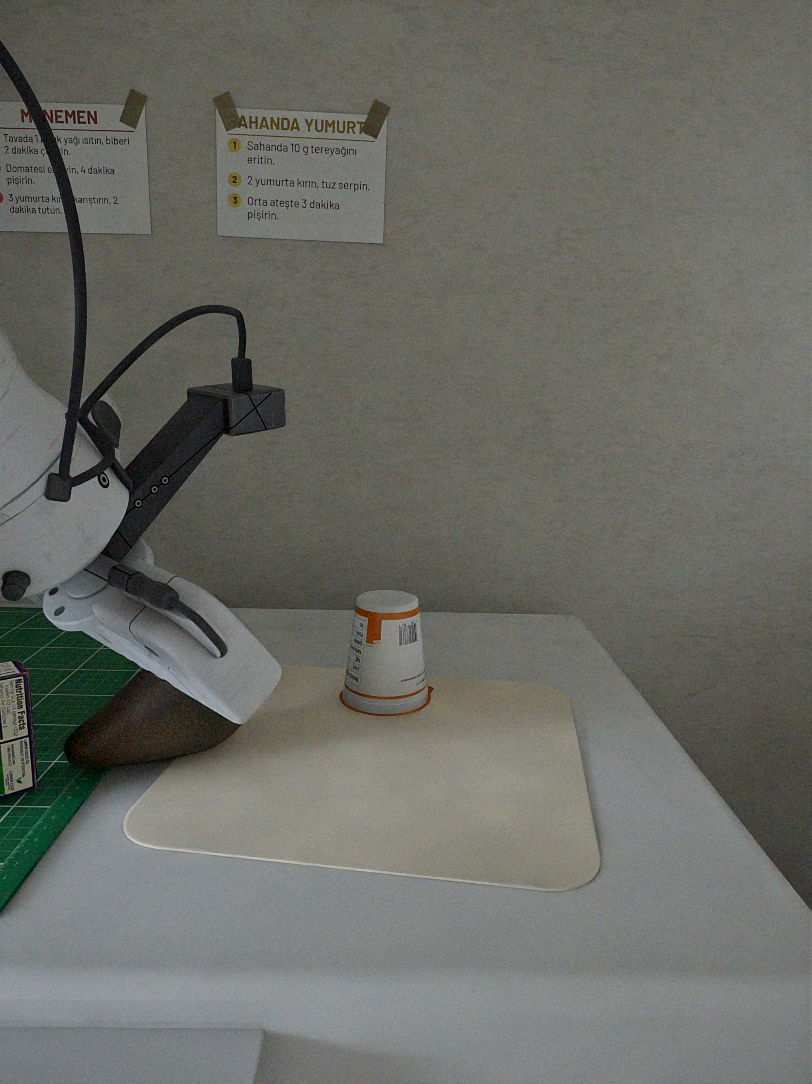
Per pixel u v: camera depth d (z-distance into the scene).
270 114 0.769
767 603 0.889
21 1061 0.279
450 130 0.776
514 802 0.429
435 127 0.775
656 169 0.787
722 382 0.834
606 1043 0.300
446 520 0.862
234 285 0.805
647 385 0.834
